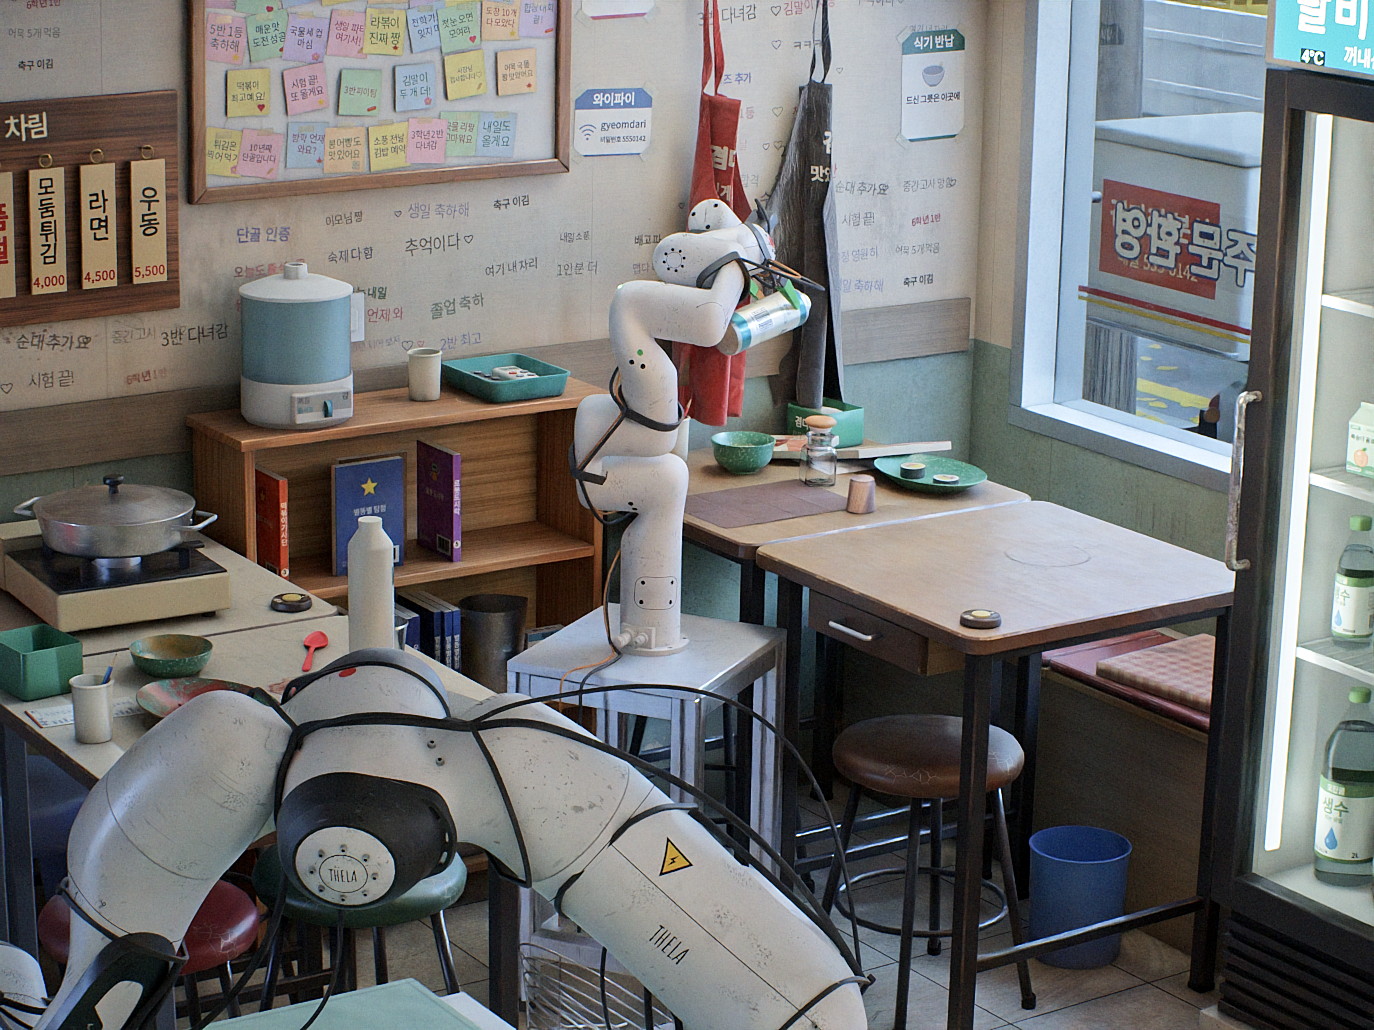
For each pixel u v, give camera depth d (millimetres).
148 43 4781
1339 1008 4530
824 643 5772
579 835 2064
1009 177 5771
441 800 2031
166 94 4806
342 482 4993
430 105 5093
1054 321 5831
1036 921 5117
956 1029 4704
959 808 4624
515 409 5083
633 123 5354
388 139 5065
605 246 5382
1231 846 4657
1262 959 4660
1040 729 5424
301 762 2054
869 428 5828
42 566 4460
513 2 5142
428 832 2028
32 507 4854
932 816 5027
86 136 4743
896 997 4801
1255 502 4514
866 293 5747
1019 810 5346
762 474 5400
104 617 4378
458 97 5121
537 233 5294
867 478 5162
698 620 4961
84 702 3915
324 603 4573
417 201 5139
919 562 4876
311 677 2141
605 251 5385
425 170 5111
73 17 4695
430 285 5193
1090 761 5321
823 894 4968
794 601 4936
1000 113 5767
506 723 2049
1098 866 5044
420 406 5057
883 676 5794
